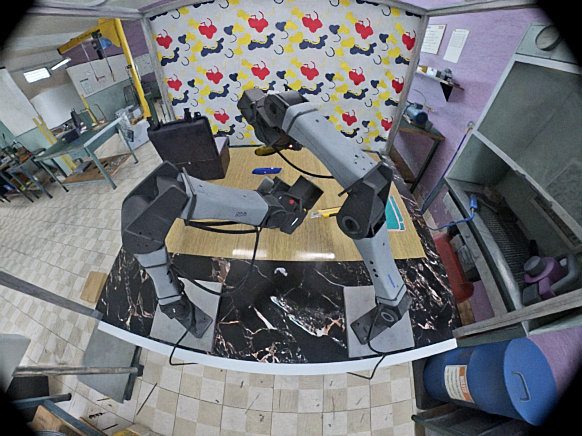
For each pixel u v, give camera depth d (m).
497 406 0.322
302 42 0.633
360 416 0.709
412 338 0.414
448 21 0.862
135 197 0.224
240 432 0.661
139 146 2.823
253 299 0.528
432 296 0.502
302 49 0.659
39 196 2.065
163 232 0.232
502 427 0.298
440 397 0.618
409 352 0.401
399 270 0.576
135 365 0.792
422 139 1.669
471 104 0.927
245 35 0.605
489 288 0.471
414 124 1.364
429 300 0.495
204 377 0.867
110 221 1.659
